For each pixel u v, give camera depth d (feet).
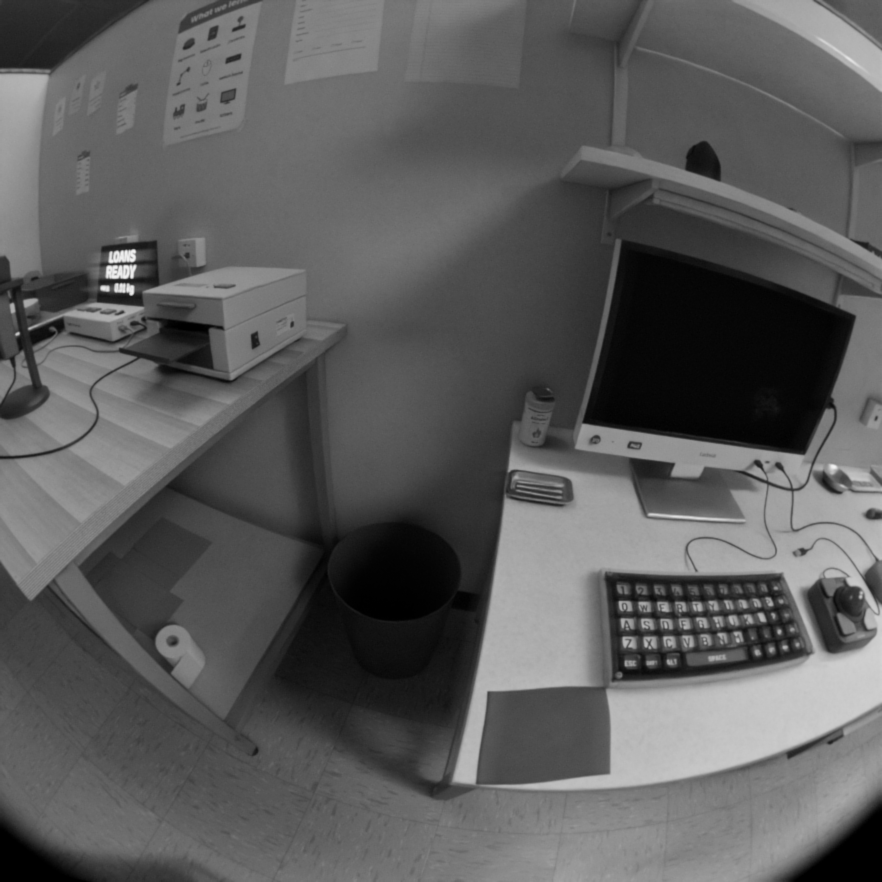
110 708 1.728
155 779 1.291
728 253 1.898
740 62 1.157
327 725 2.315
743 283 1.443
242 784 1.574
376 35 1.838
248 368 1.820
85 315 2.128
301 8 1.796
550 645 1.148
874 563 1.008
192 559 3.034
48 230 3.158
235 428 3.390
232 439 3.462
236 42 1.966
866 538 1.278
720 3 0.755
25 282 3.038
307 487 3.448
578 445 1.971
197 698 1.803
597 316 2.290
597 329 2.321
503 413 2.698
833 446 2.081
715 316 1.547
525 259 2.264
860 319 1.669
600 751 0.723
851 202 1.373
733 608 1.105
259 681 2.139
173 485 4.142
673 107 1.637
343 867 1.031
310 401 2.786
